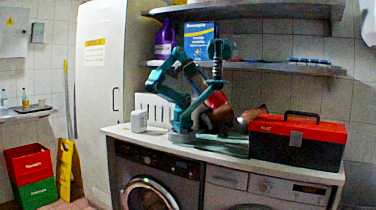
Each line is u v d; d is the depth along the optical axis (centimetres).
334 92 127.7
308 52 133.7
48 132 218.1
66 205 192.9
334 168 79.0
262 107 135.5
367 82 115.4
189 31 146.5
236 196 106.6
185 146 113.7
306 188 88.5
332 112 129.5
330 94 129.2
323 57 129.1
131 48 156.1
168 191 122.7
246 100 158.9
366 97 116.7
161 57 152.9
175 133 118.7
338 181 73.8
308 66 103.1
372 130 115.8
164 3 179.3
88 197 196.0
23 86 189.1
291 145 87.0
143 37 164.7
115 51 154.6
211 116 135.0
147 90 102.4
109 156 145.0
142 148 131.0
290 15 127.5
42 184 182.8
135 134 131.1
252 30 150.9
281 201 95.2
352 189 122.1
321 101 132.9
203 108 146.4
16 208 167.0
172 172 121.5
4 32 154.7
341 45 121.8
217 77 81.4
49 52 209.9
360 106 119.3
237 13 138.0
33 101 200.5
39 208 177.5
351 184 122.5
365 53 114.0
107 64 160.0
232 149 110.9
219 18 156.2
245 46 154.9
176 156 119.3
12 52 165.3
